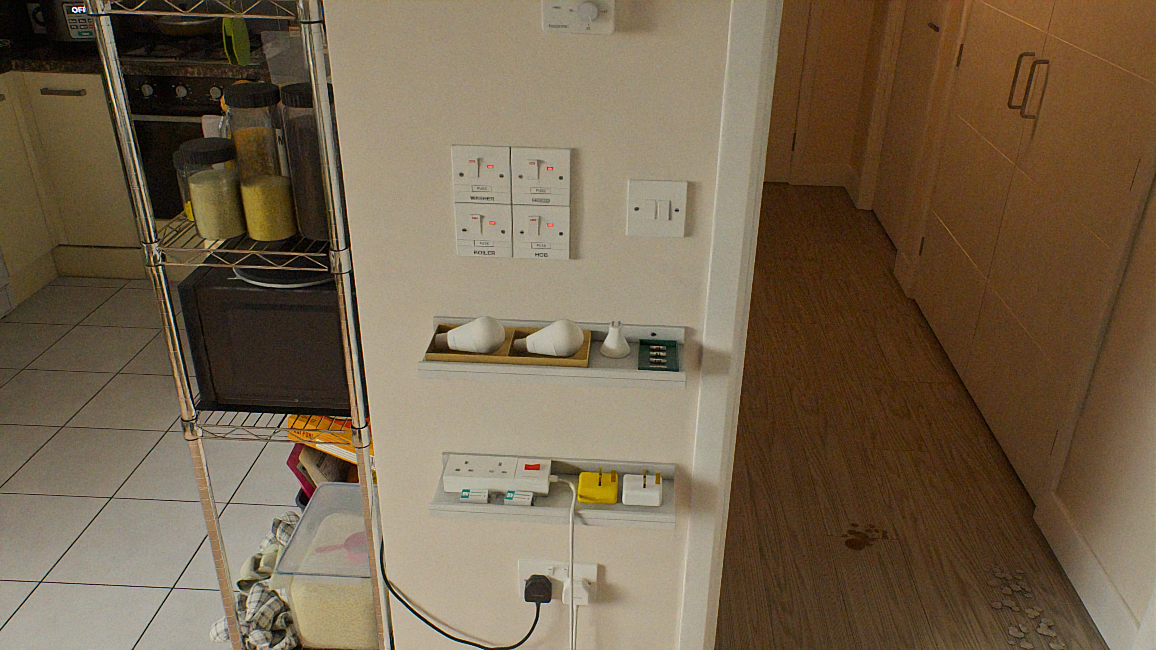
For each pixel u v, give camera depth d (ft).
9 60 11.684
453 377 4.645
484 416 5.233
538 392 5.135
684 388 4.584
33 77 11.836
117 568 7.907
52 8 11.937
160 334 11.609
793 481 9.073
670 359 4.751
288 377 5.622
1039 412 8.727
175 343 5.419
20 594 7.638
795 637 7.294
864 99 15.958
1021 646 7.242
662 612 5.818
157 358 11.076
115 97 4.753
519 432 5.267
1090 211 7.926
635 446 5.258
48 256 12.849
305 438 7.451
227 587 6.281
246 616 6.709
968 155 10.862
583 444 5.275
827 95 16.305
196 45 12.033
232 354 5.576
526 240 4.689
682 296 4.807
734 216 4.531
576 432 5.241
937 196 11.901
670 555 5.604
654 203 4.548
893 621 7.462
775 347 11.493
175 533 8.304
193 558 8.020
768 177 17.058
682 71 4.282
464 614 5.938
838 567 8.004
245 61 6.319
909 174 13.785
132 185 4.970
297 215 5.580
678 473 5.323
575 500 5.018
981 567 8.044
